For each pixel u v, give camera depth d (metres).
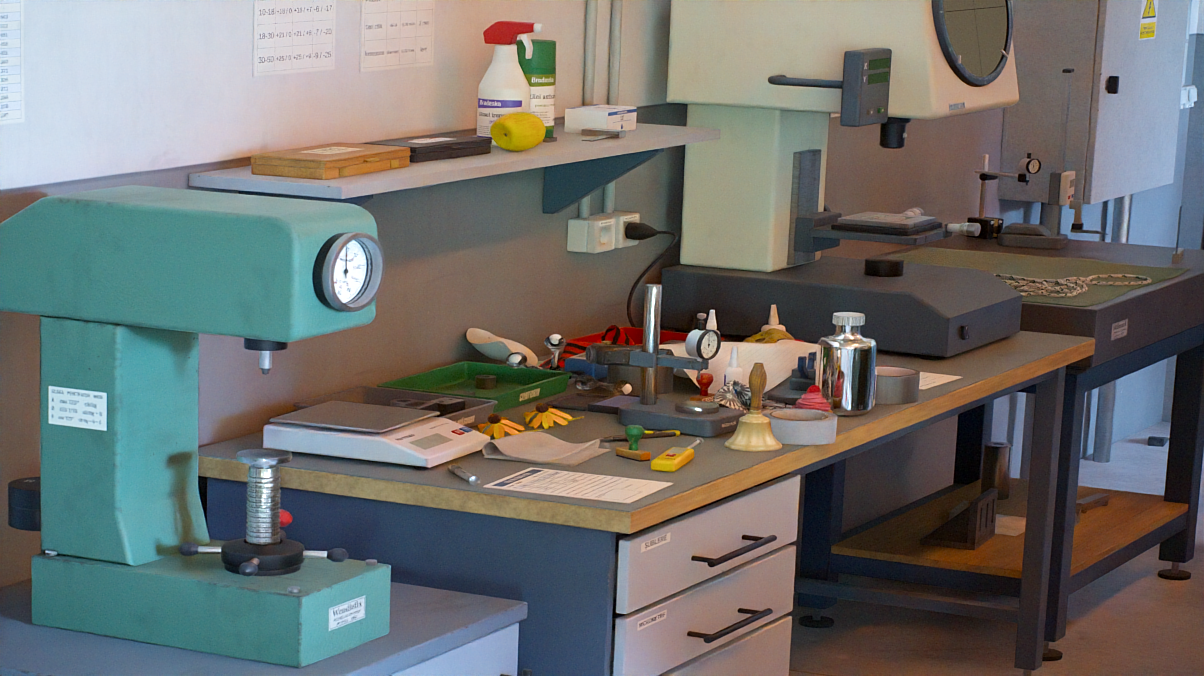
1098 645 6.080
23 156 3.984
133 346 3.752
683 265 5.557
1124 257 6.440
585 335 5.434
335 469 4.268
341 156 4.313
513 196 5.130
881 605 6.361
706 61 5.359
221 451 4.373
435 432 4.371
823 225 5.513
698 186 5.511
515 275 5.178
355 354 4.771
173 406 3.845
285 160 4.288
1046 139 7.039
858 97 5.098
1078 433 5.862
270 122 4.468
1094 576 6.102
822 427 4.522
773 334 5.107
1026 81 7.032
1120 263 6.327
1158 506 6.562
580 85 5.274
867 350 4.735
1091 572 6.082
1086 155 7.009
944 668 5.880
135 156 4.196
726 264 5.518
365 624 3.800
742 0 5.304
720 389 4.700
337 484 4.248
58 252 3.732
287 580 3.738
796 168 5.488
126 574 3.773
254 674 3.653
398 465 4.305
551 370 4.928
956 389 5.031
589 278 5.414
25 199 4.002
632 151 4.928
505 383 4.960
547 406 4.613
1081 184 7.023
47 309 3.758
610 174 5.145
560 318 5.342
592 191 5.175
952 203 6.883
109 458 3.767
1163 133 7.414
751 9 5.300
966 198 6.953
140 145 4.202
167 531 3.856
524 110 4.788
